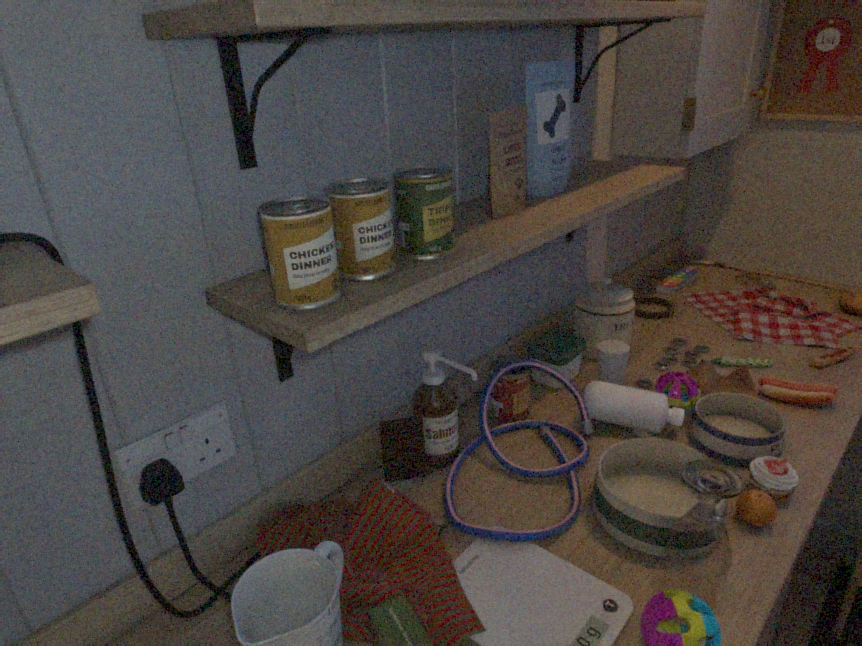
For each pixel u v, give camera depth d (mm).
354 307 649
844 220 1577
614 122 1369
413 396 988
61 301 397
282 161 766
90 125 595
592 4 821
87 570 712
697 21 1185
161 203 666
